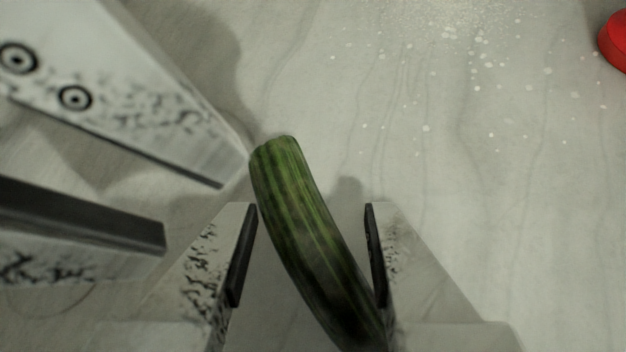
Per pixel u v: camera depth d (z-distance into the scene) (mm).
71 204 54
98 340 60
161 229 66
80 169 167
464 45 183
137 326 62
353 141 160
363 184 149
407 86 173
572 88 163
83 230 52
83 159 170
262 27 206
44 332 131
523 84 167
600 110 155
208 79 189
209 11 219
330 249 85
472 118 160
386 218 93
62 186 163
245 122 172
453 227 136
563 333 114
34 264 50
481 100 164
